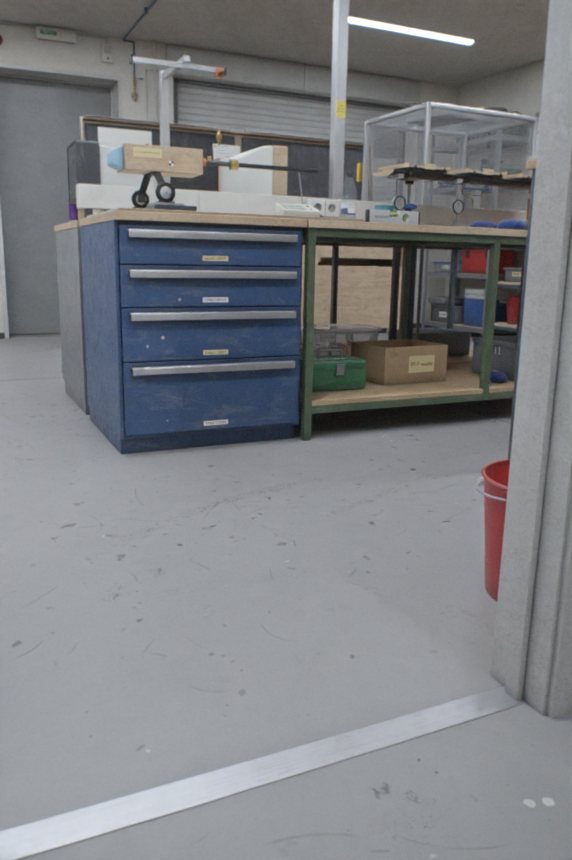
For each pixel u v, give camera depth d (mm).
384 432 2877
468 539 1776
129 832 845
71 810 876
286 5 4952
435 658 1236
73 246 3009
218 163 2655
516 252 6594
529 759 985
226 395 2549
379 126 3877
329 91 6557
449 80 6896
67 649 1240
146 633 1299
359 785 930
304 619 1363
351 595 1465
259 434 2687
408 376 3118
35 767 949
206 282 2431
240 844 831
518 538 1101
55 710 1071
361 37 5631
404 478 2269
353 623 1351
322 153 5676
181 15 5197
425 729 1043
